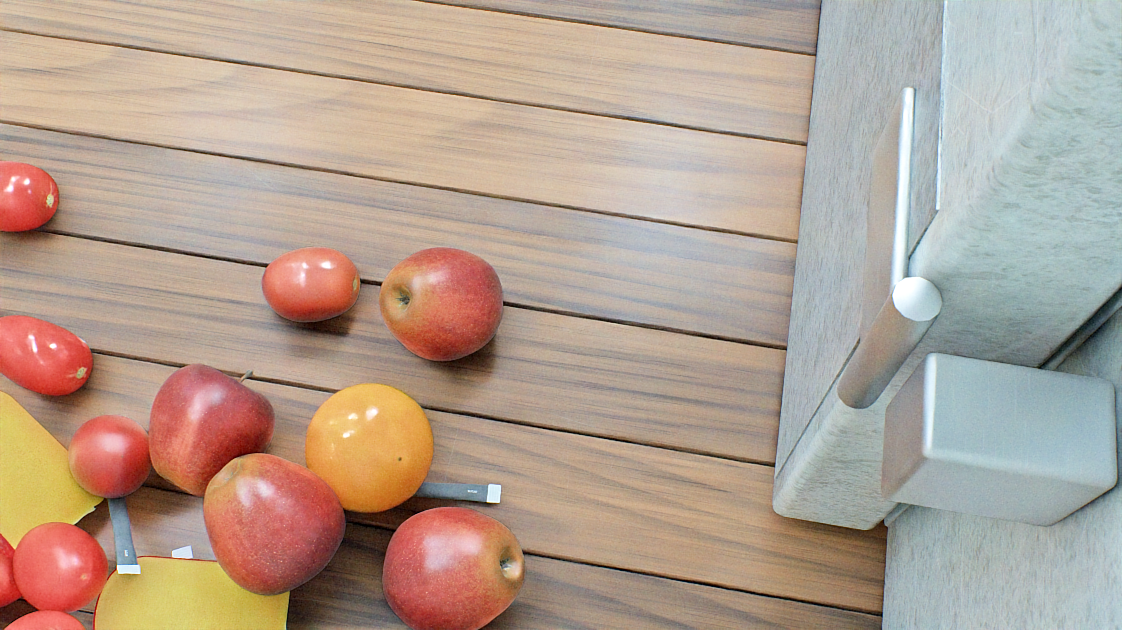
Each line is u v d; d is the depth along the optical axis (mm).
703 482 719
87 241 795
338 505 648
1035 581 446
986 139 343
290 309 735
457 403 742
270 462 634
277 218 802
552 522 708
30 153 826
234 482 620
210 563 659
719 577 693
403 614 634
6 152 827
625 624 682
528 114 839
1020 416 388
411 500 715
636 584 692
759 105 841
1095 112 297
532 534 705
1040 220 348
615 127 834
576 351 758
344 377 750
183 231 798
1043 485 389
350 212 804
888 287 418
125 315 770
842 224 583
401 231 797
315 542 622
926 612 588
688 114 838
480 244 792
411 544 633
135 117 840
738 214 802
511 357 756
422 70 856
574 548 701
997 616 482
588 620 683
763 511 711
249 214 803
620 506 713
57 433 735
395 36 870
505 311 770
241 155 825
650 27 873
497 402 743
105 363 755
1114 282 373
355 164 821
